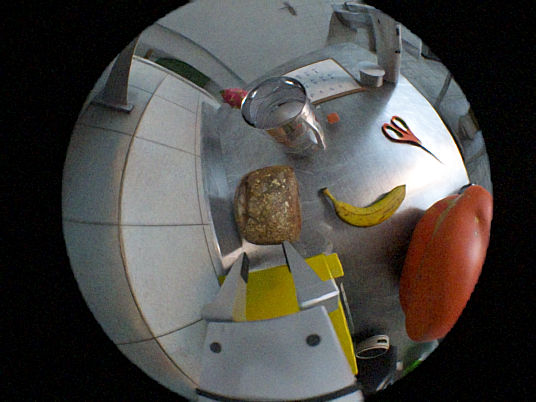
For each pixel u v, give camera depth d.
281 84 0.197
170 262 0.187
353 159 0.250
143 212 0.171
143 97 0.173
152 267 0.150
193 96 0.384
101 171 0.089
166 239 0.199
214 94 1.348
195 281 0.214
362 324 0.193
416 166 0.179
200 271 0.236
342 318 0.102
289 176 0.263
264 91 0.212
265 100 0.234
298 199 0.266
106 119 0.076
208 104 0.434
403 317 0.140
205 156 0.350
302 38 0.676
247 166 0.371
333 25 0.501
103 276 0.052
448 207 0.078
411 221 0.182
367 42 0.632
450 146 0.110
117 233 0.109
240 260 0.117
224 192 0.374
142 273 0.127
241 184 0.275
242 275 0.100
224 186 0.383
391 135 0.207
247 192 0.266
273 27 0.516
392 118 0.197
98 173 0.081
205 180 0.326
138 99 0.158
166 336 0.092
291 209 0.248
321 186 0.279
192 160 0.324
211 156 0.373
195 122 0.369
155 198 0.203
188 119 0.341
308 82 0.299
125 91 0.084
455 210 0.055
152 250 0.164
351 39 0.674
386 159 0.215
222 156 0.421
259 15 0.341
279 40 0.691
